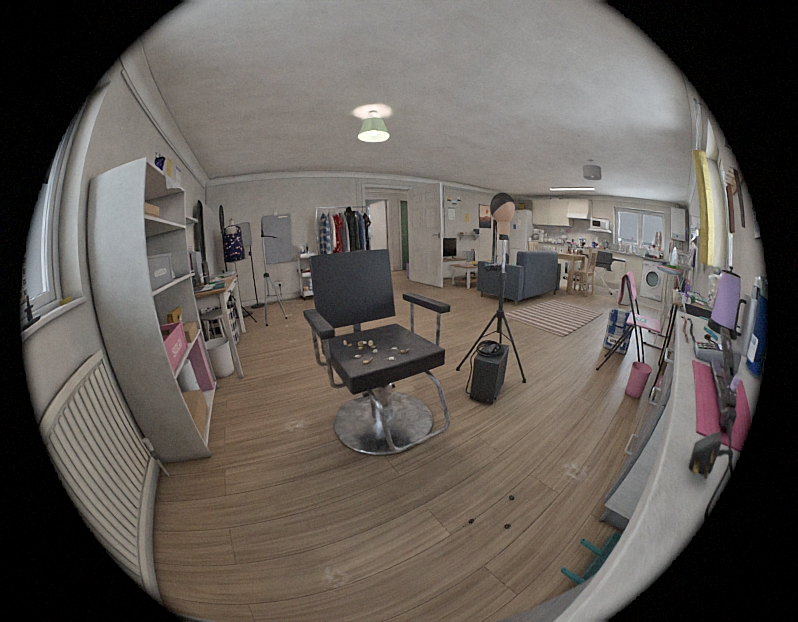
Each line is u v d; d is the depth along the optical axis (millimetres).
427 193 4655
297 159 3266
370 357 1143
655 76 402
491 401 1490
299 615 350
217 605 261
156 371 816
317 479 996
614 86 832
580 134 1904
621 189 3563
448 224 5890
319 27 749
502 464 1030
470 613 370
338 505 864
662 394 496
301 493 906
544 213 6138
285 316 3353
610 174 2915
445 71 1301
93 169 416
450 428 1330
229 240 3083
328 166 3890
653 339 2032
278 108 1662
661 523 70
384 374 1051
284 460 1090
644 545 63
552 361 1938
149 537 382
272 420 1388
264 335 2772
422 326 2924
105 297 615
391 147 3159
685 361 293
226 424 1294
